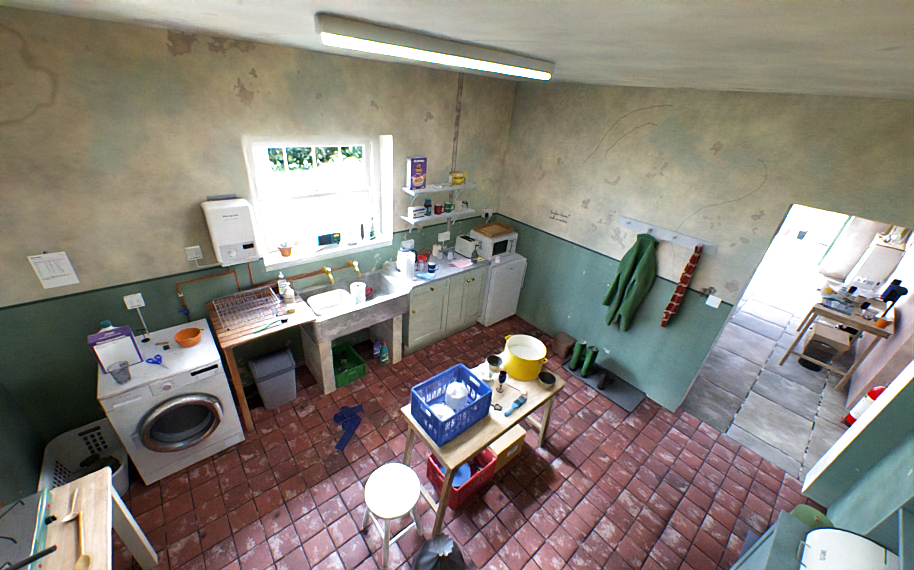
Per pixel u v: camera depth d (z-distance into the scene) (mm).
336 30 1111
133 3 1203
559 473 2694
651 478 2715
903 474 1990
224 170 2389
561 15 819
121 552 2027
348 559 2089
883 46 825
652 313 3248
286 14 1138
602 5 709
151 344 2357
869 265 5652
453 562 1821
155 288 2415
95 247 2129
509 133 3977
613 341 3629
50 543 1389
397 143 3141
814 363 4050
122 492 2277
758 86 1989
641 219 3115
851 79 1391
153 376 2116
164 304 2490
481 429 2094
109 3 1250
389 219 3485
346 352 3638
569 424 3115
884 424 2278
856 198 2129
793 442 3141
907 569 1194
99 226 2101
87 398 2426
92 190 2018
